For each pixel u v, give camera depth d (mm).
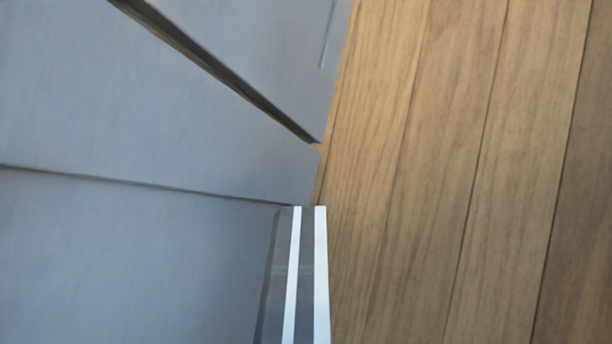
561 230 679
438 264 729
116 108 222
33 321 205
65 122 193
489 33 746
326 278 90
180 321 345
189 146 296
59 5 178
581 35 702
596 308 653
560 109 699
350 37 821
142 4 233
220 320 423
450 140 746
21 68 168
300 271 93
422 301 730
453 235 727
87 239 229
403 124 772
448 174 741
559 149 693
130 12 244
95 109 208
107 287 252
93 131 210
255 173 419
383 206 767
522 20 732
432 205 743
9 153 170
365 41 811
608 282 652
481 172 725
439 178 744
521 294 686
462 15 764
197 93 293
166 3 243
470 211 723
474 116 738
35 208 194
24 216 189
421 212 747
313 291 87
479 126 734
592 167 676
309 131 570
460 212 728
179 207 311
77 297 230
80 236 224
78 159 204
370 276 760
